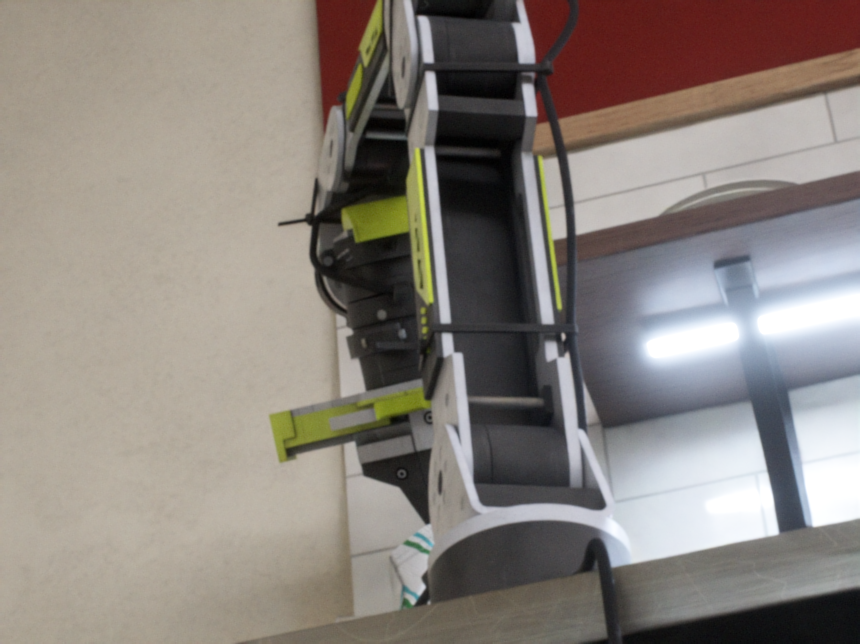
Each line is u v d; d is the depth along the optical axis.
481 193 1.289
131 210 1.945
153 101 2.004
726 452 1.660
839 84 1.801
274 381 1.813
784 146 1.788
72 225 1.953
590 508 1.101
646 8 1.892
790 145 1.787
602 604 0.929
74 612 1.749
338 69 1.945
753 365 1.573
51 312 1.909
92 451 1.823
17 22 2.099
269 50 1.999
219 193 1.929
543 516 1.072
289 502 1.750
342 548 1.717
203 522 1.761
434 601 1.087
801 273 1.560
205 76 2.003
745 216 1.515
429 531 1.530
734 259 1.542
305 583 1.709
